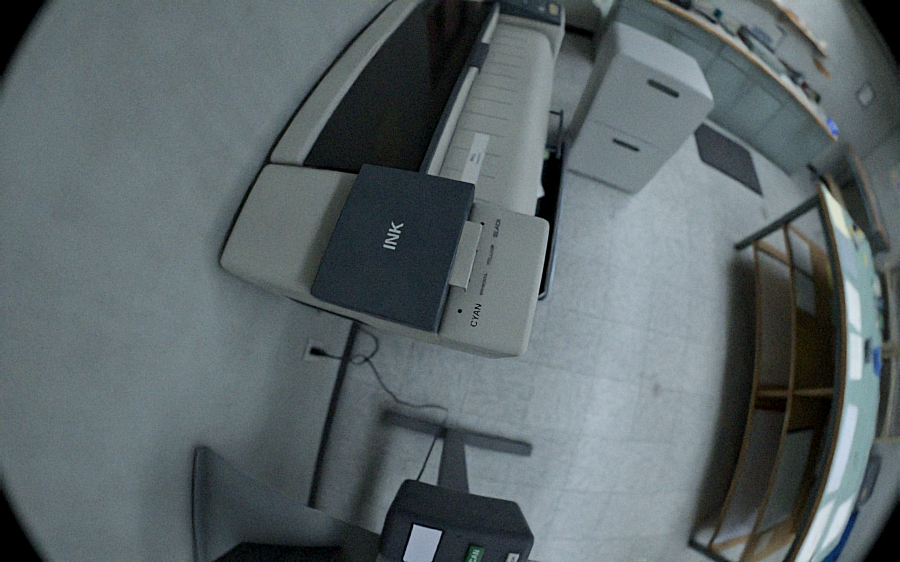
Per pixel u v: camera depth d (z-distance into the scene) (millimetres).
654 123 1123
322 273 426
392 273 425
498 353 486
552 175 1225
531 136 647
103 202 217
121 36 123
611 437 1301
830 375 813
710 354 1390
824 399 778
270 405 792
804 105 1010
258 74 436
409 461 1296
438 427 1297
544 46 760
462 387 1392
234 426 617
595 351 1424
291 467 960
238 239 478
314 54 568
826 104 1011
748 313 1446
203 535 405
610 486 1225
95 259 221
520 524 423
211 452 477
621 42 897
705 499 1131
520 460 1290
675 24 1270
